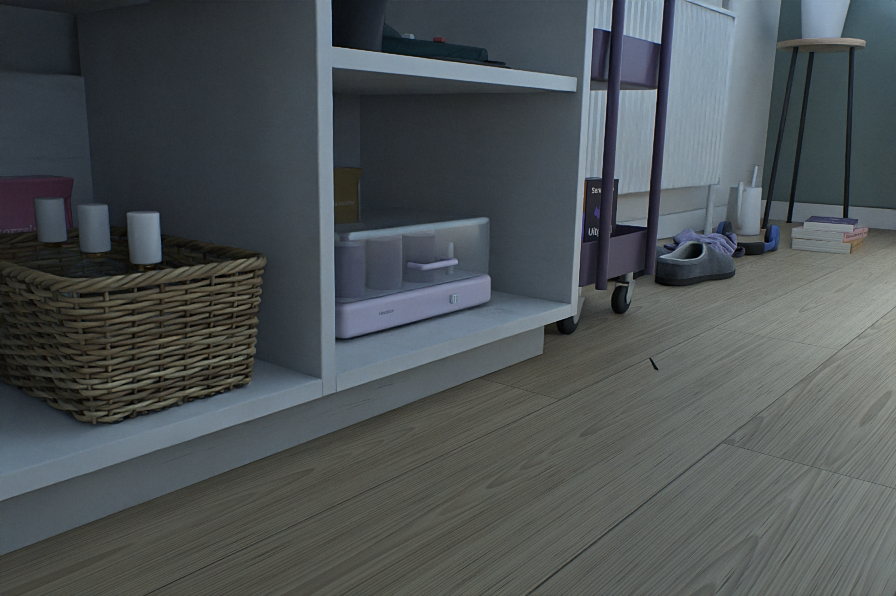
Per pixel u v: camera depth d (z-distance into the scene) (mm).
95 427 603
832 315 1394
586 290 1566
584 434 818
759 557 586
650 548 596
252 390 695
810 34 2573
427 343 860
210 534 602
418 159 1208
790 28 2855
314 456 748
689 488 698
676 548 596
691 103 2141
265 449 742
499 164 1113
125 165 894
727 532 622
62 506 595
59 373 606
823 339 1226
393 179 1247
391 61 752
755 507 665
